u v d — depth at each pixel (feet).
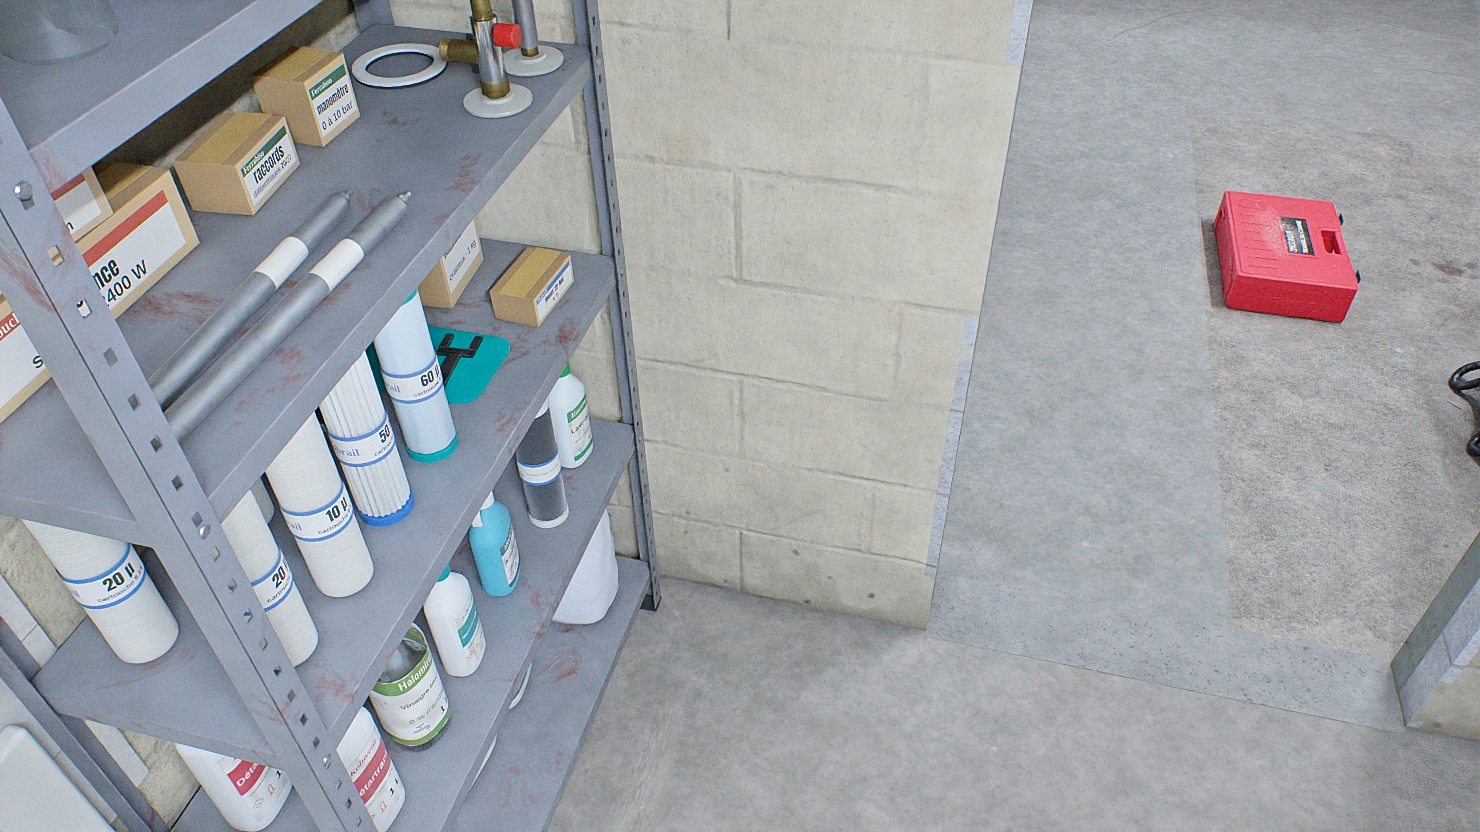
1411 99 12.708
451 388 4.726
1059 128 12.281
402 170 3.947
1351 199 11.090
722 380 6.138
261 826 4.463
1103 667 6.941
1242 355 9.254
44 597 3.709
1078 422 8.656
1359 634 7.112
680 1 4.706
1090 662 6.970
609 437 6.212
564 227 5.694
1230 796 6.284
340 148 4.075
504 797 5.910
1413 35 14.030
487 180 3.927
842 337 5.700
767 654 7.049
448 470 4.369
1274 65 13.422
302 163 3.994
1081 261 10.322
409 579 3.955
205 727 3.510
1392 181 11.343
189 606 2.869
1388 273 10.120
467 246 5.263
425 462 4.400
